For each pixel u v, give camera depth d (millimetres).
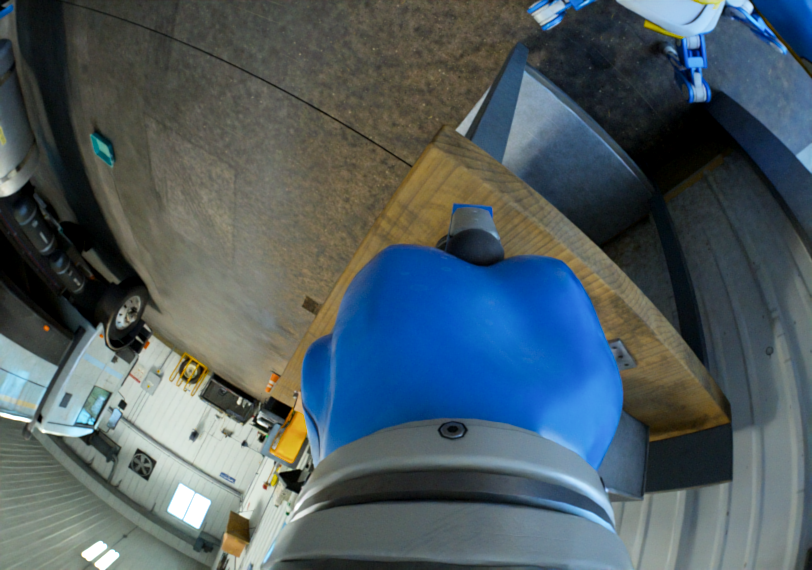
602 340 70
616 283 248
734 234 514
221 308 3358
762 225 438
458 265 82
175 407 7623
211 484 7163
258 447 8352
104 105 1379
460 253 93
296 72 1016
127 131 1532
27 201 1454
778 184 342
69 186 2698
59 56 1028
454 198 232
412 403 53
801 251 322
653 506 404
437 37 801
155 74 1127
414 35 814
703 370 306
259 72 1044
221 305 3276
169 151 1574
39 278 2452
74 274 2551
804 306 291
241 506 6526
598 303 259
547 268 79
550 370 59
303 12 815
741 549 195
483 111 344
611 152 686
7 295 1343
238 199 1723
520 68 546
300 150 1315
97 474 5205
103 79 1192
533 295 73
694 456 353
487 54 798
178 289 3553
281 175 1469
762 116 510
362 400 58
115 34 919
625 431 374
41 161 2559
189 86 1160
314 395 87
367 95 1029
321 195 1493
